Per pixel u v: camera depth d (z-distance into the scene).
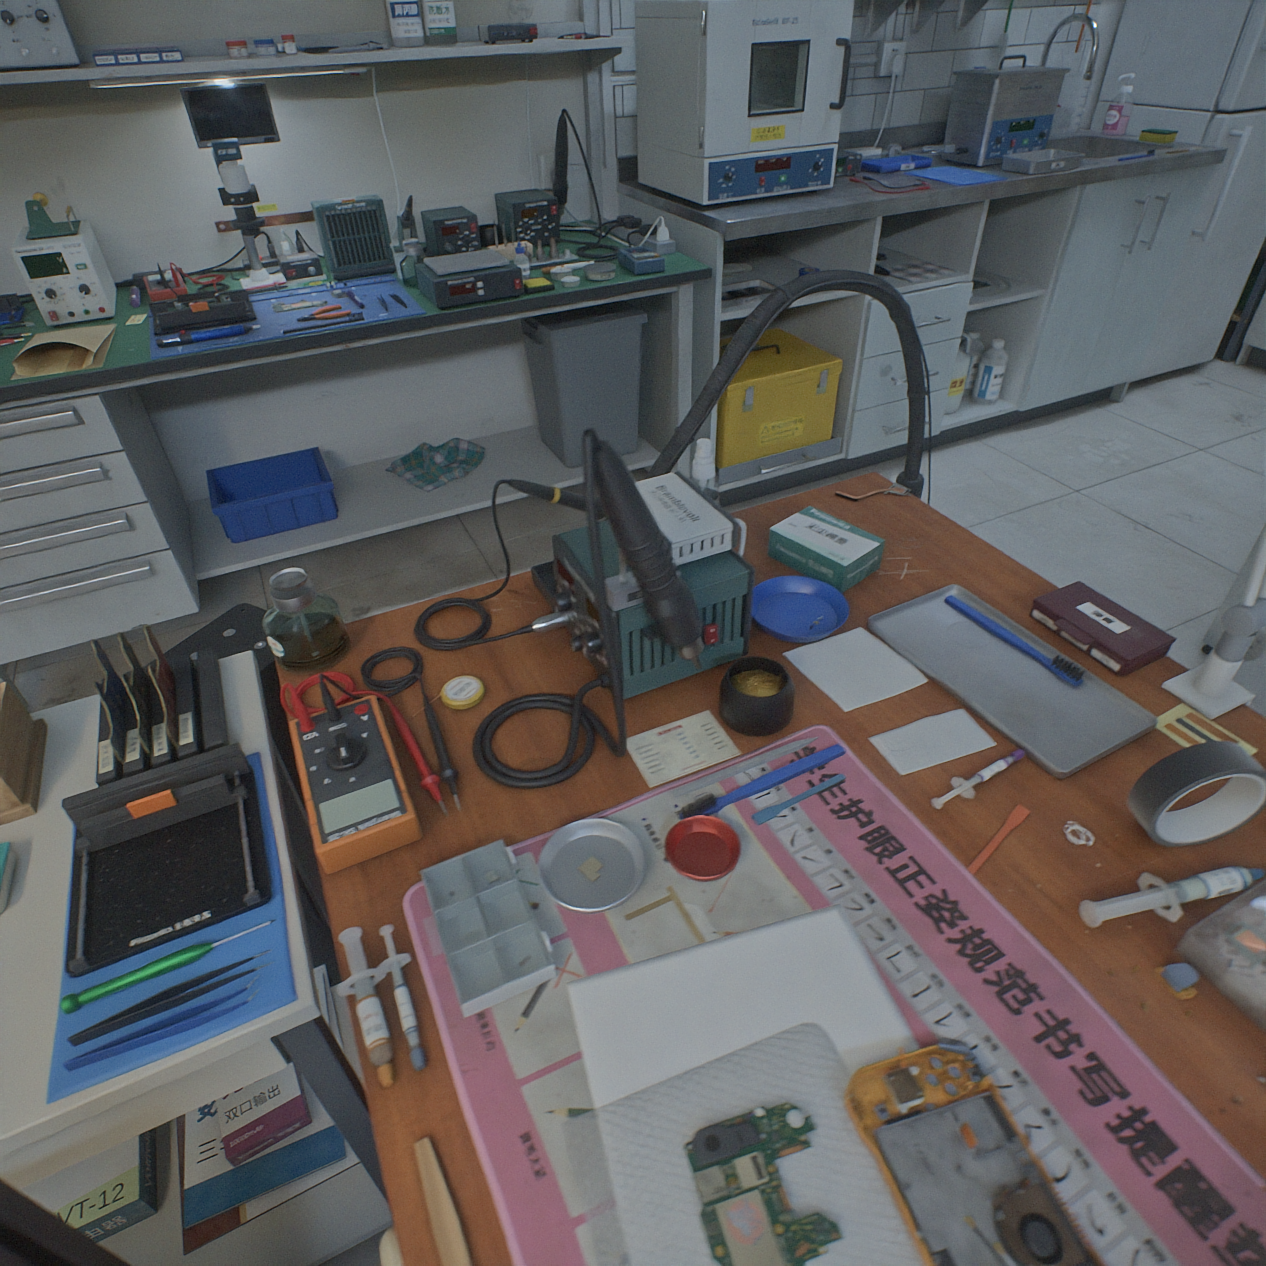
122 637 0.751
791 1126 0.476
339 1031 1.114
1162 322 2.997
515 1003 0.547
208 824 0.663
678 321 2.027
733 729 0.746
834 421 2.559
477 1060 0.518
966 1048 0.508
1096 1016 0.530
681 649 0.717
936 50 2.564
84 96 1.755
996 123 2.304
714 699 0.778
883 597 0.899
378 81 1.972
